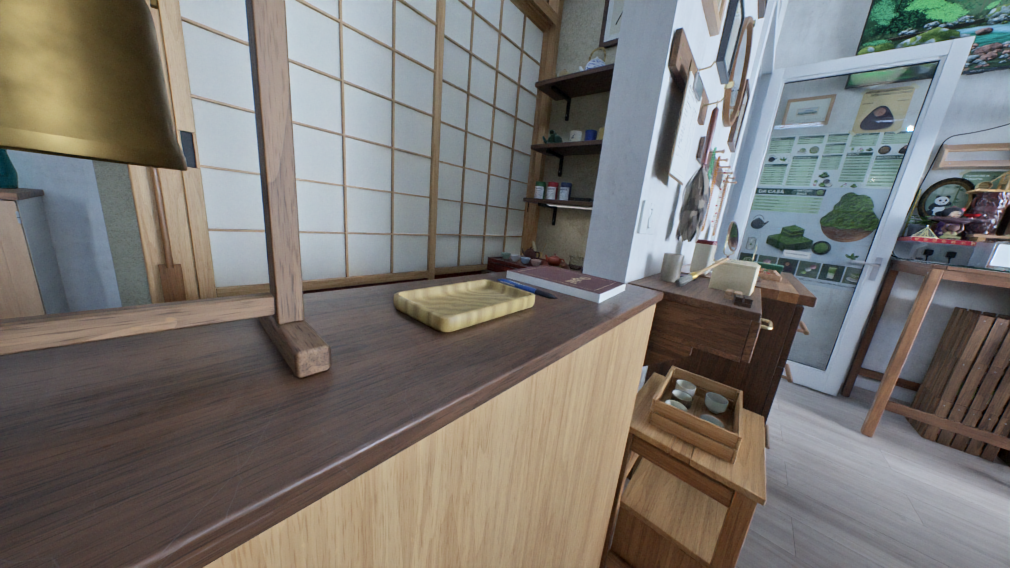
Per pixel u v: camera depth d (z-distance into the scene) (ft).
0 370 0.593
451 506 0.792
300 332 0.747
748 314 1.865
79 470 0.418
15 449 0.437
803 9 7.027
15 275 4.119
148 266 2.461
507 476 0.995
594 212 2.434
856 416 6.309
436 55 3.996
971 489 4.615
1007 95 5.466
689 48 2.123
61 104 0.424
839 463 4.845
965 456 5.402
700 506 2.819
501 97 5.241
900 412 5.365
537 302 1.501
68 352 0.674
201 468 0.441
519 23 5.190
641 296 1.907
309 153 3.205
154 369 0.650
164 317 0.621
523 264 5.122
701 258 3.342
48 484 0.395
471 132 4.860
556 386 1.139
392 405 0.625
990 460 5.346
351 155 3.520
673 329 2.180
